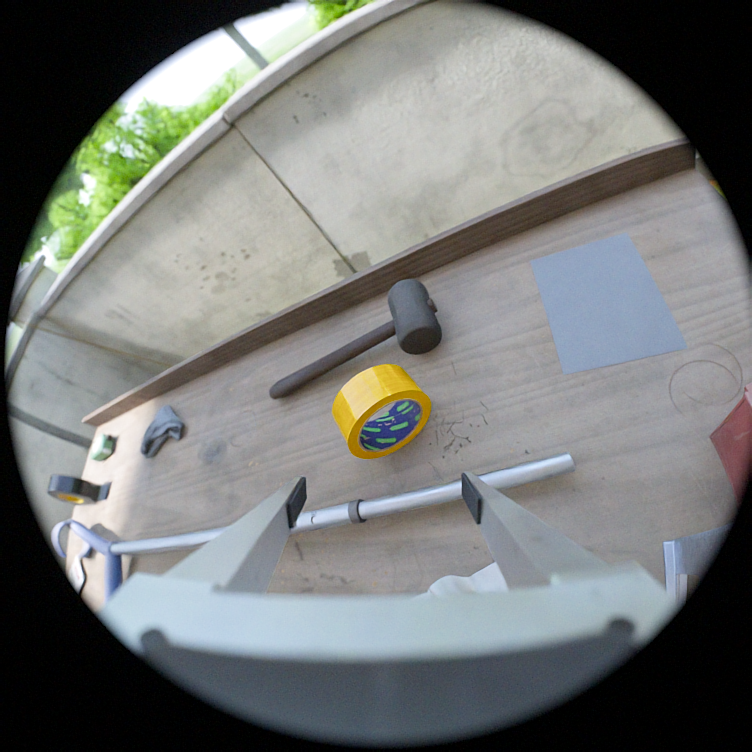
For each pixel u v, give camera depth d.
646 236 0.370
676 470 0.258
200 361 0.670
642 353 0.316
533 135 1.055
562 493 0.297
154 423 0.675
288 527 0.153
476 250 0.491
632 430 0.291
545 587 0.066
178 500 0.559
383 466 0.400
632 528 0.256
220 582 0.088
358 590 0.343
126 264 1.350
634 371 0.313
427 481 0.366
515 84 0.916
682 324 0.308
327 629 0.057
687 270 0.327
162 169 1.028
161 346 1.844
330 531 0.393
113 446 0.791
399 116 0.993
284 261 1.436
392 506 0.339
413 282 0.449
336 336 0.556
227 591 0.088
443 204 1.271
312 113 0.964
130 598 0.060
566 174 1.177
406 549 0.341
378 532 0.365
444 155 1.109
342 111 0.968
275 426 0.524
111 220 1.152
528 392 0.358
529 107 0.976
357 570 0.355
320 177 1.146
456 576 0.290
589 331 0.355
